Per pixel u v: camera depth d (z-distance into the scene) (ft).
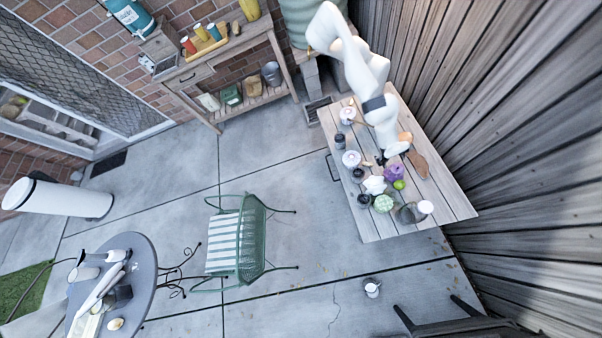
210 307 4.906
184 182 6.835
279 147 6.157
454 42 2.361
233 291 4.848
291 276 4.573
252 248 2.780
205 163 6.883
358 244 4.404
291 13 4.089
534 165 1.908
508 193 2.296
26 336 3.574
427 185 2.798
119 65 5.618
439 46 2.612
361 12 4.671
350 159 3.004
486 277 3.209
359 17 4.880
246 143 6.655
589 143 1.467
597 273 1.679
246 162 6.330
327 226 4.765
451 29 2.343
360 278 4.140
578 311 1.941
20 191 5.522
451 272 3.729
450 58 2.498
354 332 3.823
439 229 4.051
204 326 4.734
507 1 1.693
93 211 7.046
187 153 7.381
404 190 2.866
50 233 8.053
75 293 3.426
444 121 2.989
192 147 7.427
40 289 7.053
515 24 1.688
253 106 6.348
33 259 7.733
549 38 1.497
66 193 6.347
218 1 4.802
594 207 1.559
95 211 7.097
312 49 4.715
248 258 2.581
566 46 1.419
